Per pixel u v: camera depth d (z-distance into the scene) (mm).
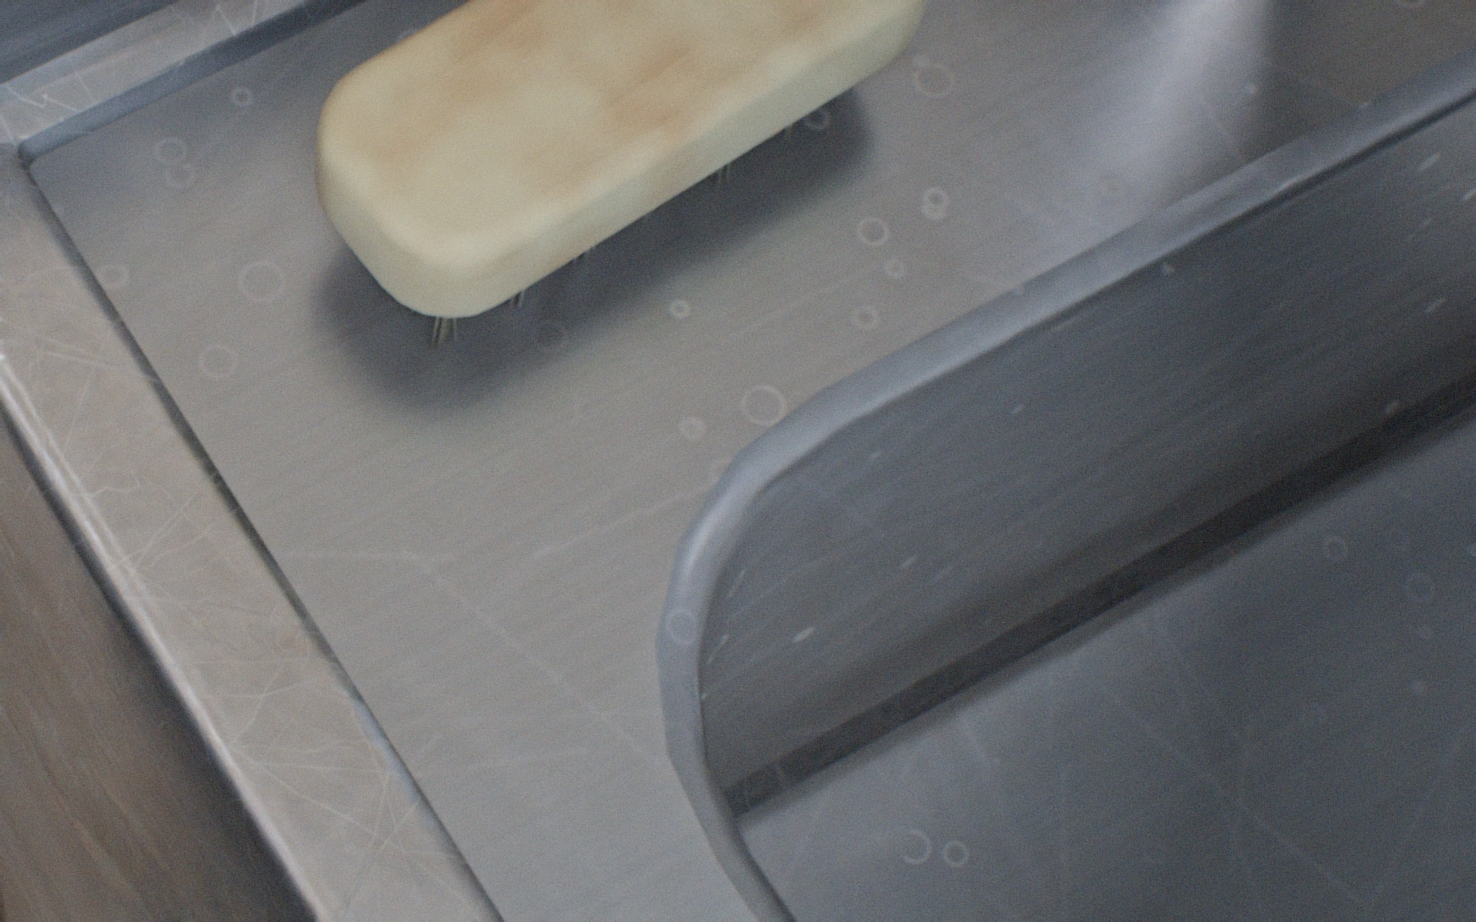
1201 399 576
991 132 515
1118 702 635
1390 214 547
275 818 460
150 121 515
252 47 519
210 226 507
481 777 468
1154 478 600
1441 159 537
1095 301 508
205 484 481
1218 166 513
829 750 618
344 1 523
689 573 483
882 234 507
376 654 476
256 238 506
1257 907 621
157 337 499
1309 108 518
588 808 466
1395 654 642
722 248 506
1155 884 622
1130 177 512
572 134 475
